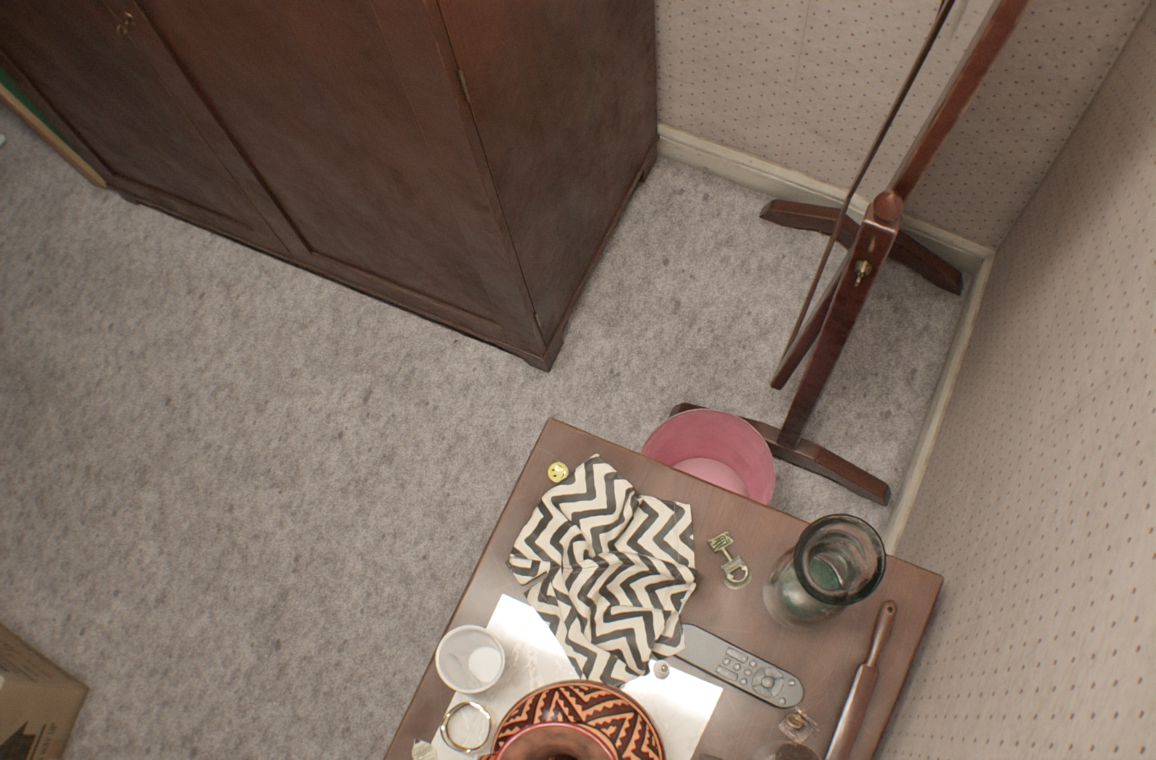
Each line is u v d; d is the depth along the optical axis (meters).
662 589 1.188
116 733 1.855
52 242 2.260
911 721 1.101
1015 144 1.639
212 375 2.109
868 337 2.051
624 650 1.141
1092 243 1.141
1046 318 1.268
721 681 1.159
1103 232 1.100
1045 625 0.789
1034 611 0.837
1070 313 1.139
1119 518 0.716
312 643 1.906
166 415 2.085
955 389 1.850
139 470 2.046
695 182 2.192
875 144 1.620
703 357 2.057
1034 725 0.705
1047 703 0.699
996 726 0.794
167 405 2.092
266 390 2.089
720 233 2.147
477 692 1.076
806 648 1.165
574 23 1.375
